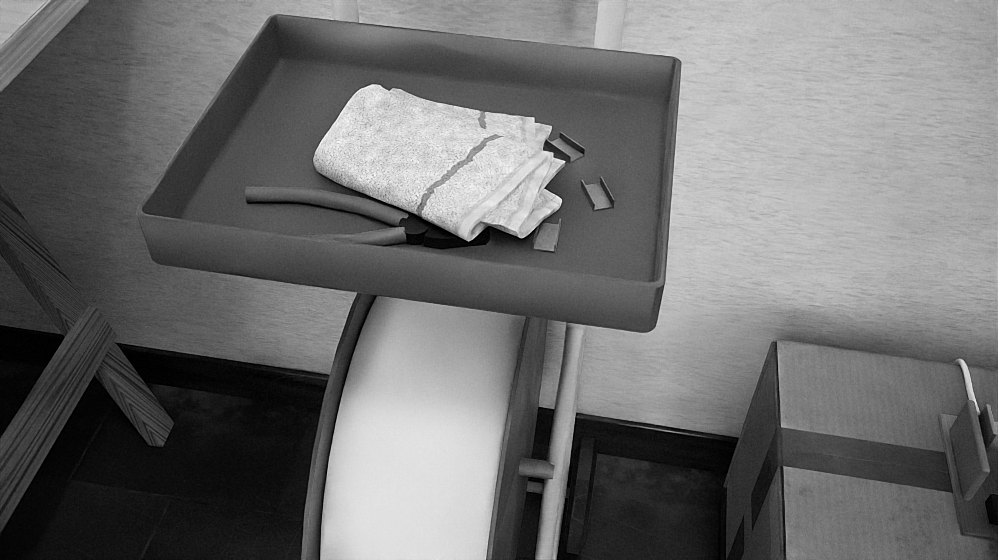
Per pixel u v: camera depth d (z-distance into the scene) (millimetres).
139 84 1054
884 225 1006
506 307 603
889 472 941
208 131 691
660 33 896
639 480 1339
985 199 961
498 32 926
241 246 607
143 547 1257
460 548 767
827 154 957
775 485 955
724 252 1072
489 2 906
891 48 866
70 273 1312
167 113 1076
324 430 761
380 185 658
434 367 798
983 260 1015
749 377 1211
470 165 657
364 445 775
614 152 725
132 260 1269
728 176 997
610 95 777
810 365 1040
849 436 975
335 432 781
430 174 650
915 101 899
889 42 862
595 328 1199
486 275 586
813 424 985
